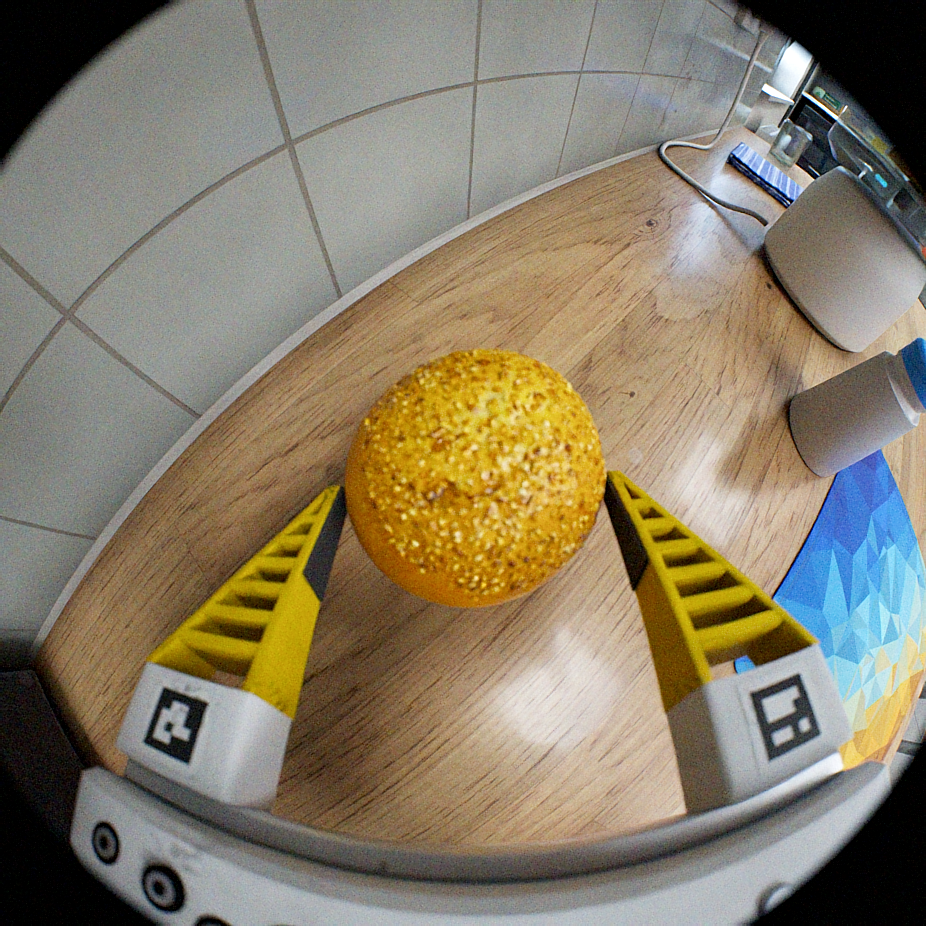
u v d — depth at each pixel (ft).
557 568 0.297
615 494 0.303
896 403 0.305
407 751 0.415
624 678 0.446
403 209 0.529
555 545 0.279
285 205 0.373
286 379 0.571
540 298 0.625
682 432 0.556
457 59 0.312
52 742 0.263
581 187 0.754
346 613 0.471
